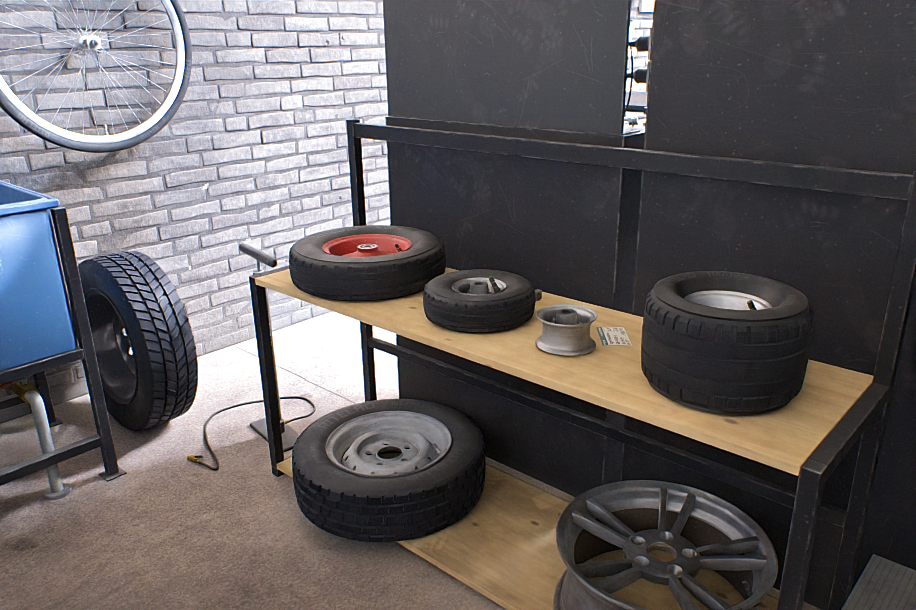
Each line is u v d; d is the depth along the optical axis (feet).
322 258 5.797
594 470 6.545
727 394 3.905
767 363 3.831
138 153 8.725
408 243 6.378
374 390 7.891
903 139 4.286
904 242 4.070
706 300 4.388
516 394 6.411
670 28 5.030
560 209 6.040
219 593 5.672
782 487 5.021
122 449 7.699
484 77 6.209
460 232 6.870
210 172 9.454
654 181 5.411
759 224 4.978
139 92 8.574
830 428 3.871
